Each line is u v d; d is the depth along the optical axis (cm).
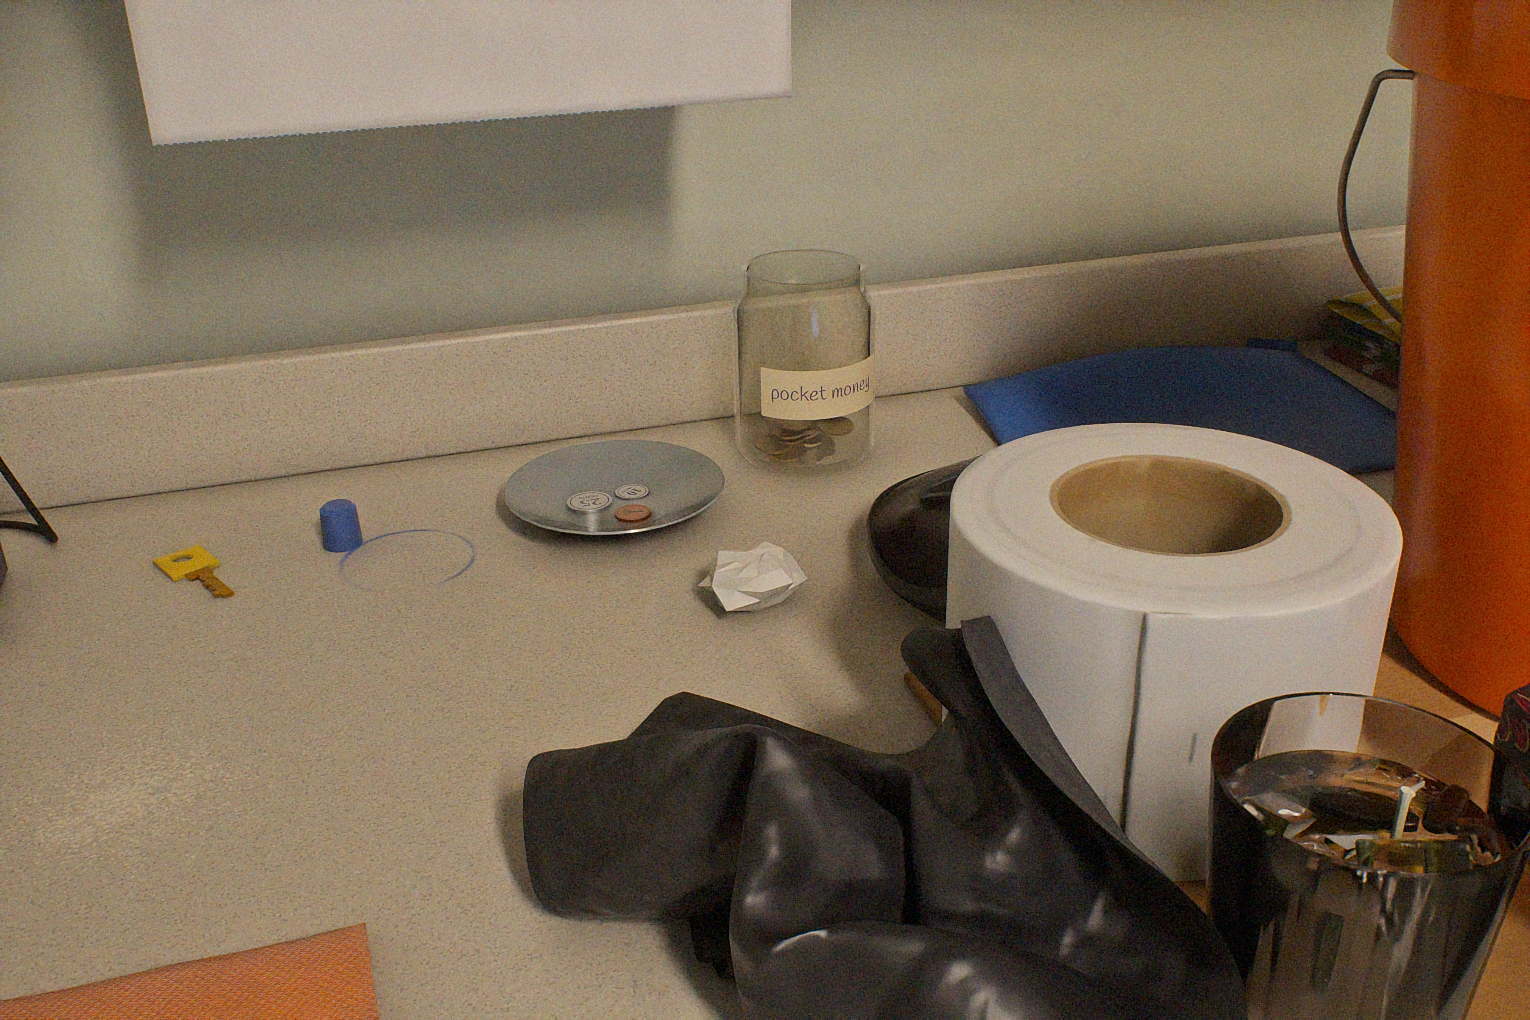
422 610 68.2
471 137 80.8
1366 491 52.5
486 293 84.7
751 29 65.3
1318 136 96.8
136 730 59.8
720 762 44.3
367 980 45.3
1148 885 44.5
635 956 47.5
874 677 62.3
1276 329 97.9
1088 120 91.4
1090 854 45.4
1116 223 95.0
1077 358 94.2
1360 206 100.1
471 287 84.3
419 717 60.2
